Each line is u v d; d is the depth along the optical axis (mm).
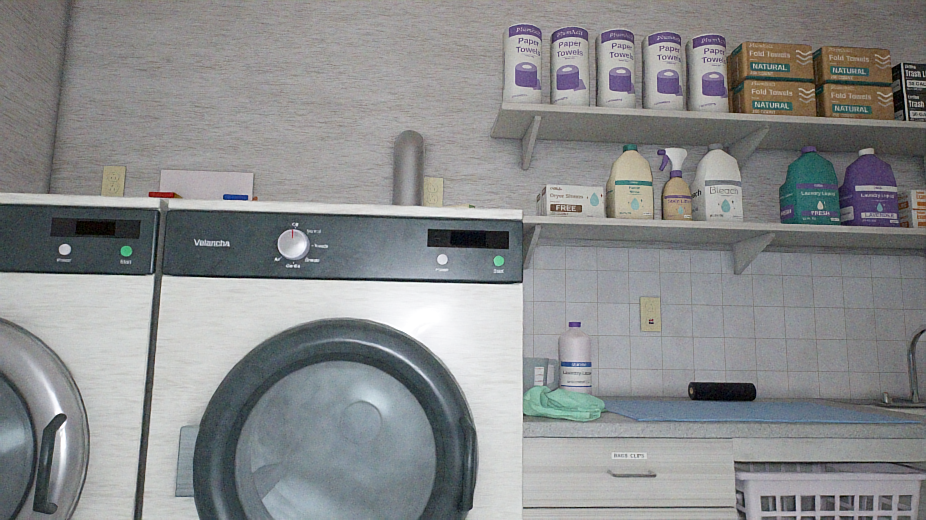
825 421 1384
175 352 1081
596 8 2140
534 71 1845
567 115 1830
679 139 2030
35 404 1008
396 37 2069
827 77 1909
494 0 2115
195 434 1037
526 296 1973
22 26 1764
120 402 1063
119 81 1977
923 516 1533
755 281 2038
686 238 1970
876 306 2058
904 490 1461
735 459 1375
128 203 1108
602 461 1335
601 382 1953
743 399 1864
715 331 2004
